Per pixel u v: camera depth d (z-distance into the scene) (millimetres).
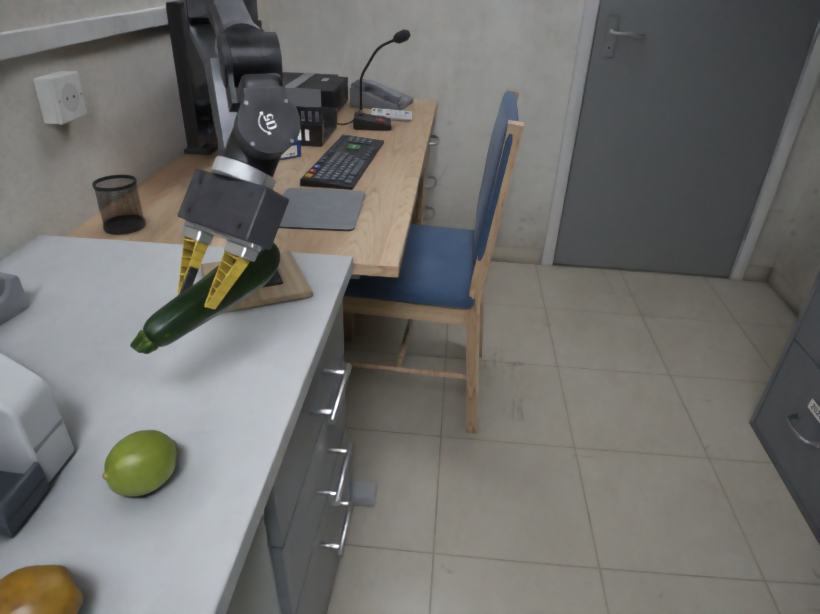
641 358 2073
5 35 900
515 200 2537
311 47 2272
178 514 533
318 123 1868
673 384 1948
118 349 750
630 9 2101
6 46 905
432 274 1544
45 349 743
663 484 1564
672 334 2217
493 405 1825
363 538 1387
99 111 1207
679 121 2297
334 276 943
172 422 638
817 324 1488
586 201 2512
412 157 1624
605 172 2436
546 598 1268
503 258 2688
